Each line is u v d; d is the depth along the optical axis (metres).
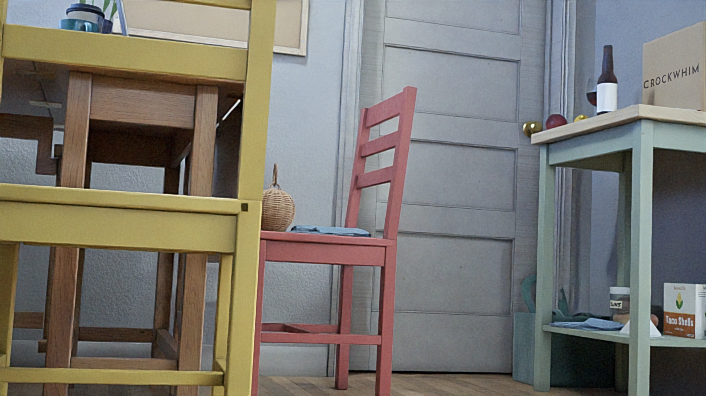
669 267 2.758
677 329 2.496
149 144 2.464
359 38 3.003
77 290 2.364
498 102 3.280
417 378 2.952
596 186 3.202
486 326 3.182
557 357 2.895
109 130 2.401
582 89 3.253
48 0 2.719
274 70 2.913
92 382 1.283
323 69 2.963
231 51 1.169
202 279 1.693
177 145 2.263
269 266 2.856
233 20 2.871
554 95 3.265
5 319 1.425
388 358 2.255
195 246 1.156
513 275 3.233
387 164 3.130
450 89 3.226
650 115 2.321
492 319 3.192
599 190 3.181
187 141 1.989
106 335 2.386
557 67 3.259
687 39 2.484
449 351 3.133
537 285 2.817
